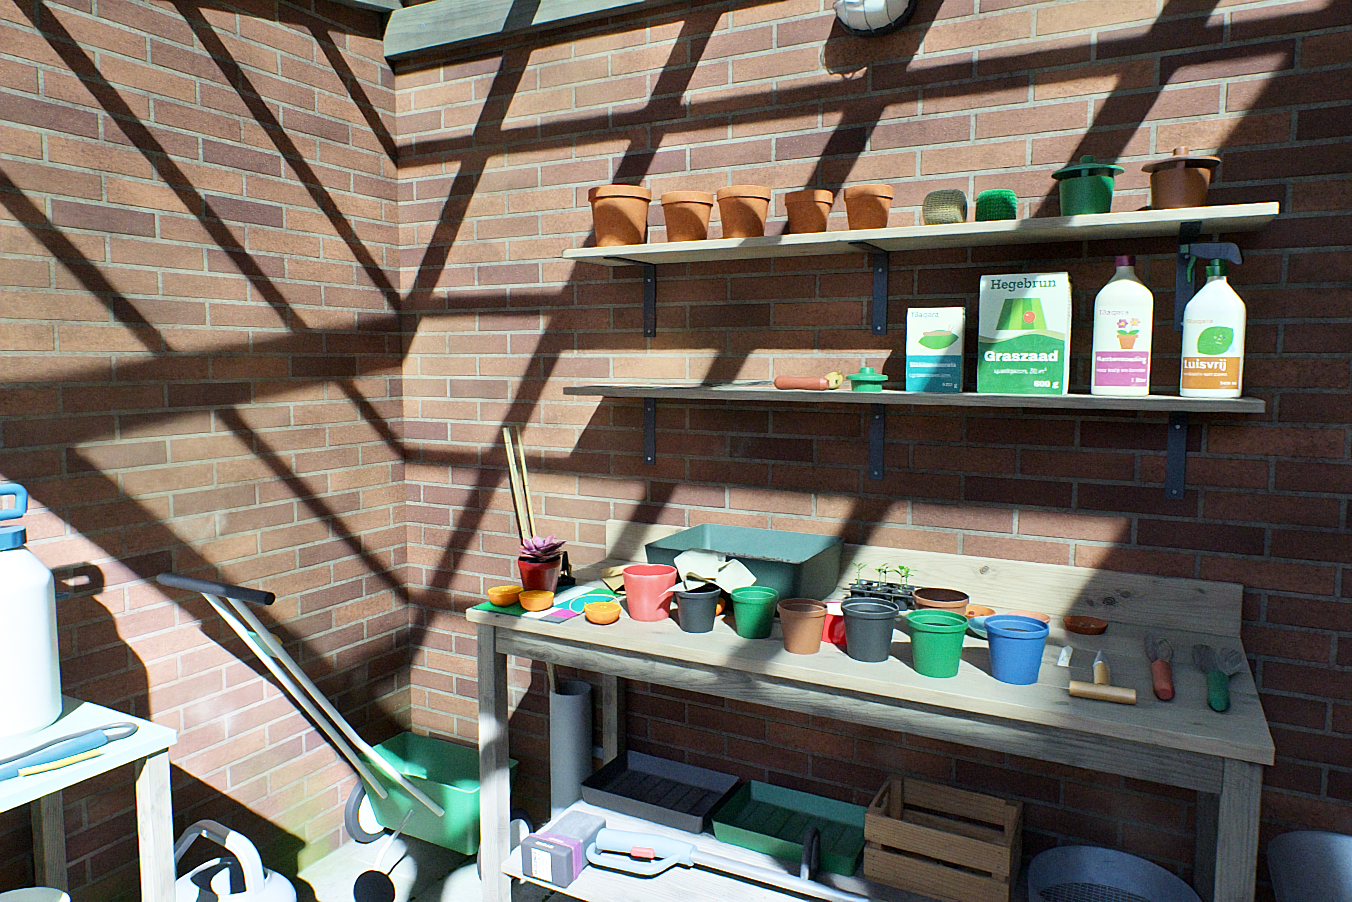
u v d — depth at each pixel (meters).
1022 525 1.852
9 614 1.542
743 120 2.069
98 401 1.874
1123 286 1.622
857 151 1.951
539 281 2.375
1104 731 1.289
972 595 1.887
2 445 1.720
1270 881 1.693
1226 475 1.674
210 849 2.148
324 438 2.391
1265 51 1.595
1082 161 1.640
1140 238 1.710
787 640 1.576
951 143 1.858
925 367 1.805
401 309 2.613
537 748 2.503
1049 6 1.752
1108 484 1.770
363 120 2.461
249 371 2.184
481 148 2.431
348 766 2.514
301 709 2.364
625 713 2.332
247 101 2.147
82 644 1.867
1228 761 1.236
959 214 1.705
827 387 1.881
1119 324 1.622
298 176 2.283
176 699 2.055
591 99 2.256
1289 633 1.647
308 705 2.074
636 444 2.274
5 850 1.756
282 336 2.262
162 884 1.605
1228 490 1.675
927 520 1.943
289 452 2.296
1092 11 1.718
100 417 1.879
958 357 1.778
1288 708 1.657
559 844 1.826
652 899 1.768
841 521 2.034
